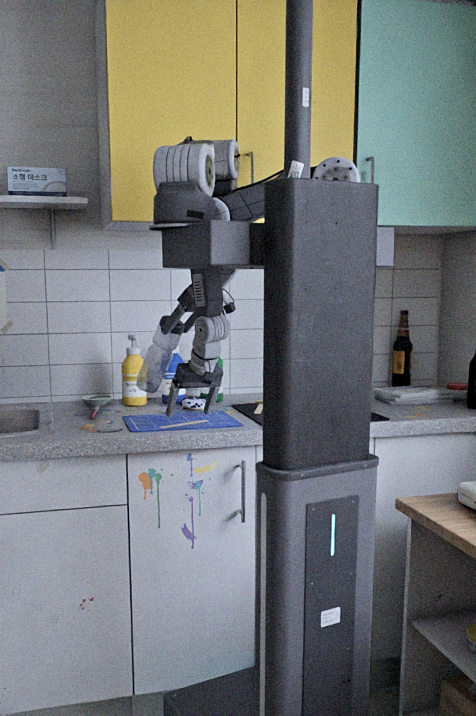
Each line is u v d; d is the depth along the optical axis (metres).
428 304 2.486
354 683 1.448
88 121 2.115
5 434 1.726
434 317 2.501
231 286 2.302
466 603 1.891
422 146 2.027
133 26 1.782
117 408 2.102
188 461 1.792
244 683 1.761
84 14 2.061
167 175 1.328
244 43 1.855
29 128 2.079
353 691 1.450
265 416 1.320
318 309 1.272
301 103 1.304
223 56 1.848
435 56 1.988
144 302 2.242
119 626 1.827
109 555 1.786
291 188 1.207
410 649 1.873
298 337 1.261
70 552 1.759
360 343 1.331
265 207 1.255
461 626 1.814
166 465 1.780
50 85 2.072
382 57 1.952
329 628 1.387
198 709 1.655
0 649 1.760
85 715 1.918
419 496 1.807
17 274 2.134
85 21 2.065
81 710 1.913
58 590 1.769
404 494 1.964
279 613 1.334
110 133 1.814
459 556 1.858
